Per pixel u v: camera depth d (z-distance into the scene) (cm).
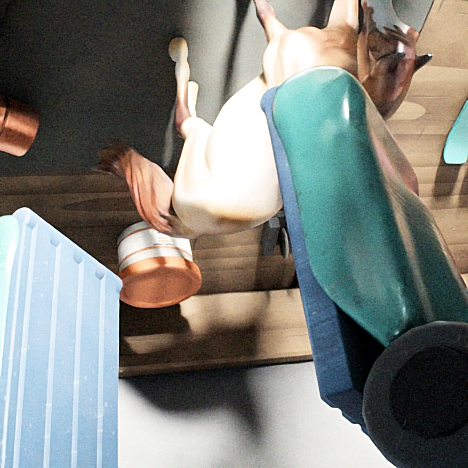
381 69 28.8
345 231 8.4
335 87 9.5
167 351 68.8
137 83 48.0
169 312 71.0
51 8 41.9
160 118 51.1
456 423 6.6
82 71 46.3
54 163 53.1
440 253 8.7
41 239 11.6
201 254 66.9
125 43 45.1
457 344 7.0
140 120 50.9
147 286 60.8
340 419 70.0
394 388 7.1
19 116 45.6
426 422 6.8
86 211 58.9
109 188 57.0
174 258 59.0
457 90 54.0
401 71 28.6
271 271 71.4
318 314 8.1
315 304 8.2
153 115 50.8
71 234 61.1
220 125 37.7
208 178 38.4
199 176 38.8
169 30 44.8
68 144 51.7
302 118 9.4
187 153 40.3
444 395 6.8
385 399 7.1
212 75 48.5
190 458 65.9
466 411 6.6
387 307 7.7
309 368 72.4
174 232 42.8
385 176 8.9
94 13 42.7
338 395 7.6
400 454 6.8
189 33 45.3
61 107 48.6
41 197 56.5
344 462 67.7
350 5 36.9
